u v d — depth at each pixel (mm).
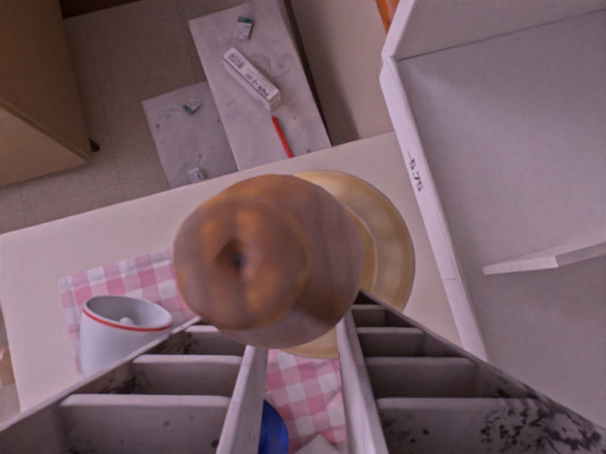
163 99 1164
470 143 227
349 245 55
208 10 1469
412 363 73
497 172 225
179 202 467
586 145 228
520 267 182
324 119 1318
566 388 211
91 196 1381
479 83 232
